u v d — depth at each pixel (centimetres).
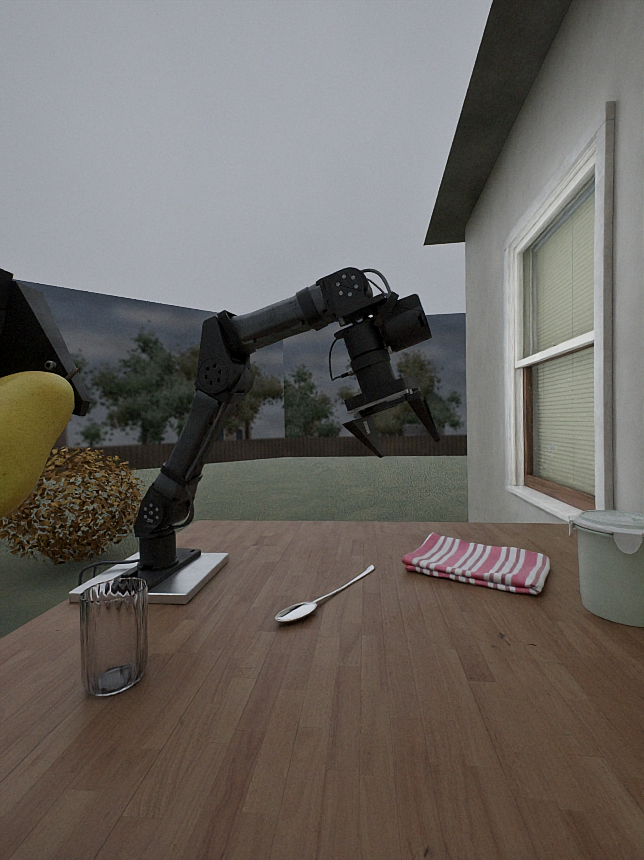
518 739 36.1
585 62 153.8
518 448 231.9
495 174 261.5
